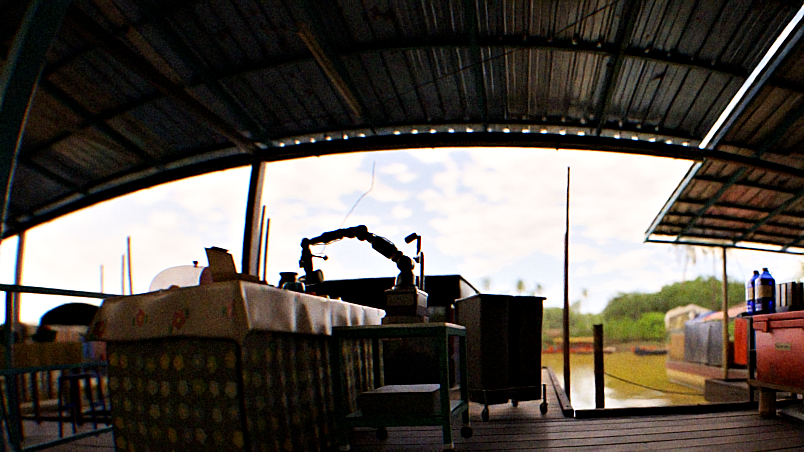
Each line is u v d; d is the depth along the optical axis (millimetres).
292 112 2709
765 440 2225
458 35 2392
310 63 2232
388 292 1797
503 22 2347
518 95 3213
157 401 957
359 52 2248
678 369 10064
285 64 2090
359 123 3157
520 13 2287
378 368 2108
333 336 1597
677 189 5308
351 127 3167
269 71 2134
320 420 1633
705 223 6521
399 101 3003
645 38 2645
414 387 1978
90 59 928
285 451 1320
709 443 2199
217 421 1042
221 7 1351
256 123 2662
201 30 1426
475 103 3235
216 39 1578
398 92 2904
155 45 1276
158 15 1036
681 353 10270
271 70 2133
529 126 3631
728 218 6279
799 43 2491
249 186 2868
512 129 3724
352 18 1958
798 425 2609
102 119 1480
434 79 2830
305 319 1474
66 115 1145
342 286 3991
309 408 1530
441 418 1756
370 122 3027
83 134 1321
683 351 10126
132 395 910
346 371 1931
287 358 1371
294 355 1429
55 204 1941
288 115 2728
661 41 2682
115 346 874
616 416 3030
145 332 897
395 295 1808
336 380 1614
